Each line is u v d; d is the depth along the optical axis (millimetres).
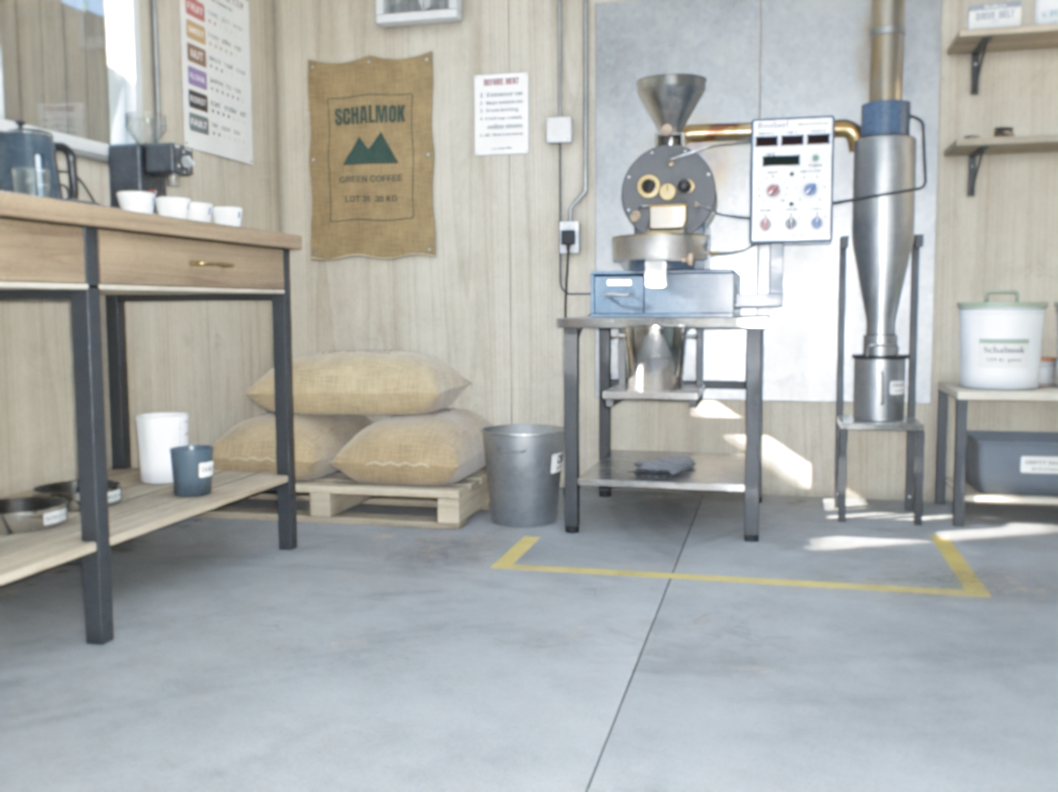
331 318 4068
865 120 3206
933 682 1865
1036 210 3416
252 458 3354
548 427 3374
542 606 2352
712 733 1649
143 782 1490
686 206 3125
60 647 2086
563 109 3772
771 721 1695
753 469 2957
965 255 3481
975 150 3328
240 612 2319
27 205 1827
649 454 3585
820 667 1946
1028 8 3371
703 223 3133
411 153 3916
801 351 3636
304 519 3287
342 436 3552
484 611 2316
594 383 3831
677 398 2743
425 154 3902
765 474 3707
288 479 2890
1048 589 2468
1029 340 3155
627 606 2348
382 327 4018
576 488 3090
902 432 3580
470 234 3899
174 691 1843
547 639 2119
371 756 1571
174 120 3364
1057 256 3413
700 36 3628
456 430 3358
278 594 2463
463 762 1549
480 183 3872
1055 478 3144
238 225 2706
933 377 3539
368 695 1819
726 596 2424
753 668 1943
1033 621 2220
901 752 1575
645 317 3002
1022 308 3137
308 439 3360
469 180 3882
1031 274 3436
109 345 2994
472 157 3871
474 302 3918
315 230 4040
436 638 2129
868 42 3495
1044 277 3428
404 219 3947
